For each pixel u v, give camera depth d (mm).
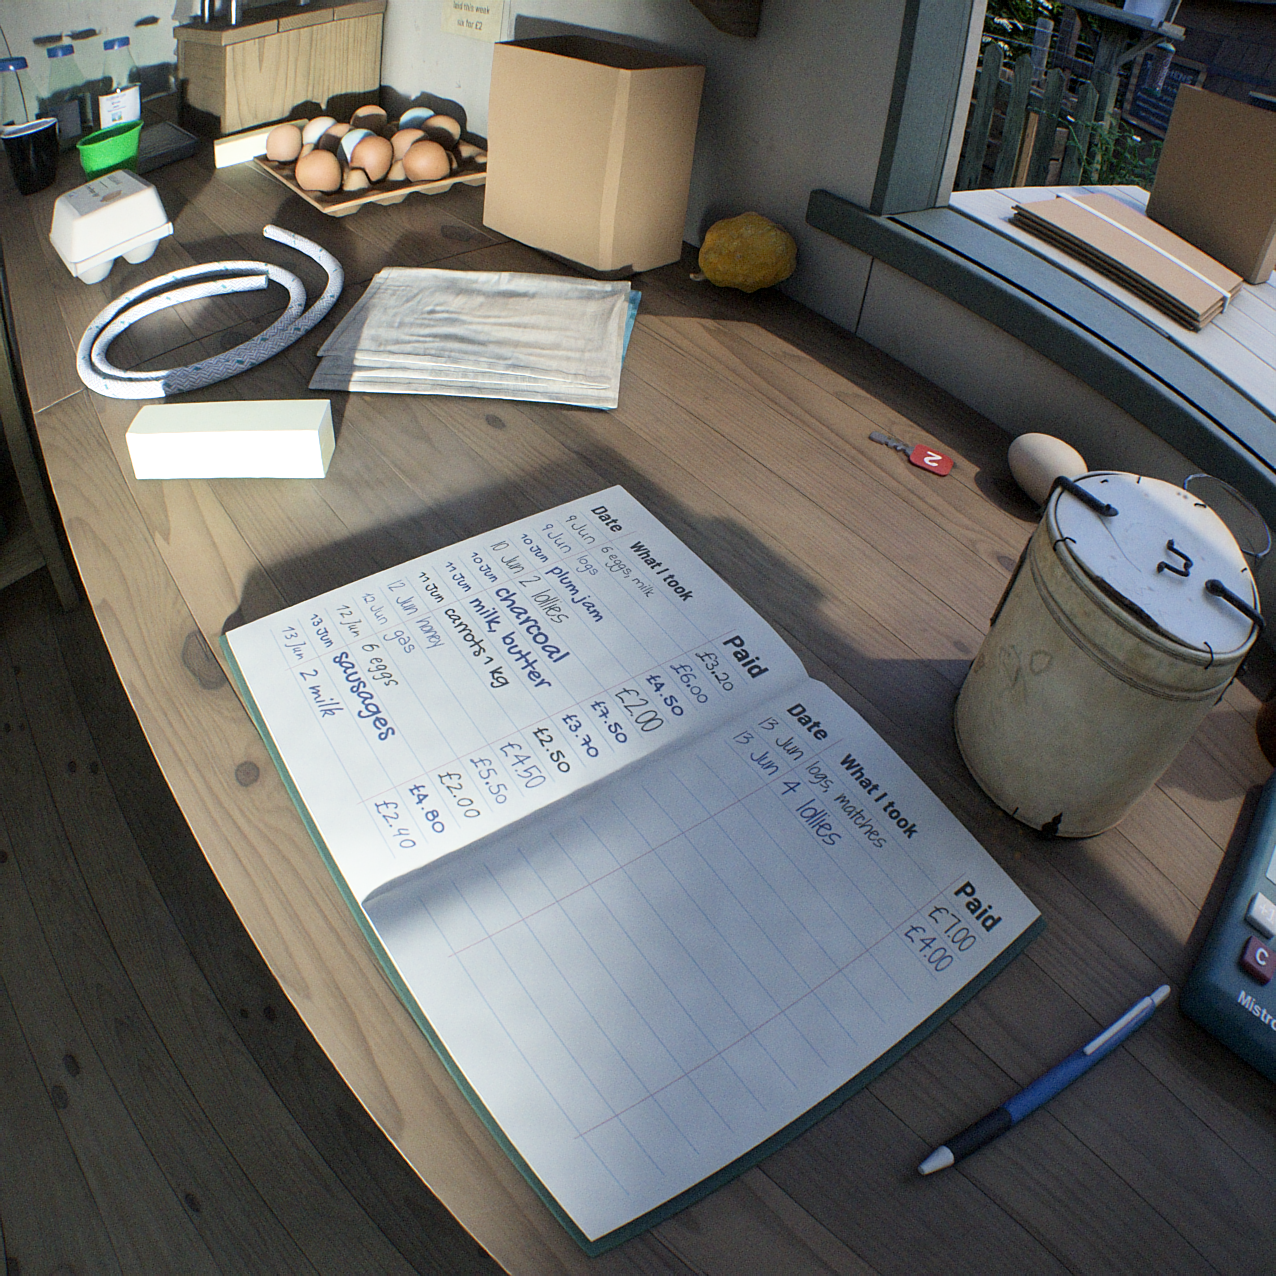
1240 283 669
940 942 315
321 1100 1023
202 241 726
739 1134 261
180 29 929
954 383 609
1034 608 326
